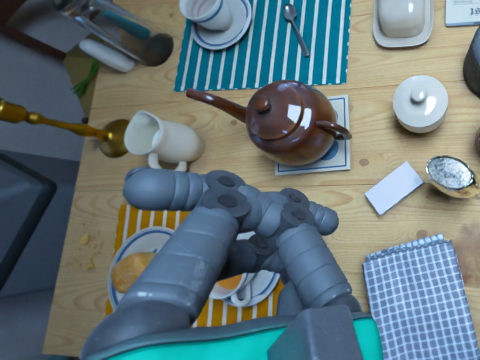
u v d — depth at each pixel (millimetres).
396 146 480
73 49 1067
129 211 536
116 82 599
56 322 521
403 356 359
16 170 762
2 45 999
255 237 146
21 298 1026
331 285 105
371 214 466
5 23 922
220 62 564
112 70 607
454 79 485
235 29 562
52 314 525
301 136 384
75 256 539
